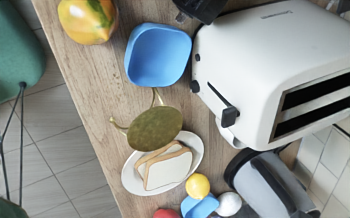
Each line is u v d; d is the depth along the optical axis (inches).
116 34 17.53
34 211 75.71
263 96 15.12
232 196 34.88
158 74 19.77
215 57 17.66
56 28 15.81
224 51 17.18
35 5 14.70
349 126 29.29
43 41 51.46
